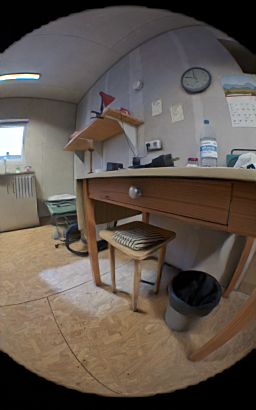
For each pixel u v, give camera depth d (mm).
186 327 356
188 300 535
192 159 605
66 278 773
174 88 708
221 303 475
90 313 514
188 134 731
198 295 459
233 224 181
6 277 584
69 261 987
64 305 534
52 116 1964
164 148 897
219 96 489
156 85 817
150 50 714
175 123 786
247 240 444
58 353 218
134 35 586
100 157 1625
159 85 796
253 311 103
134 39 662
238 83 340
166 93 772
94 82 1580
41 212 2170
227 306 434
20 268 746
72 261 993
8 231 1371
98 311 535
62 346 268
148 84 873
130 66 974
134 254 426
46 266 863
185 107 695
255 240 465
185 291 541
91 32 473
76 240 1393
